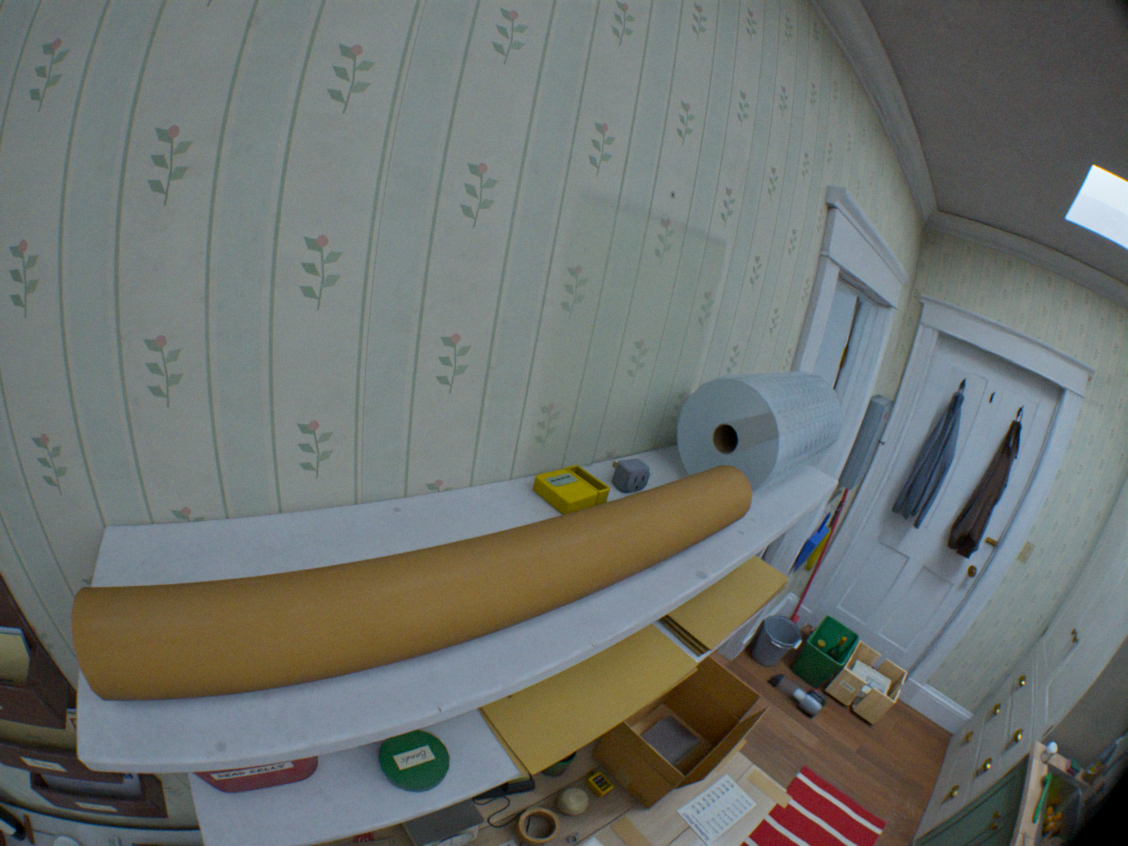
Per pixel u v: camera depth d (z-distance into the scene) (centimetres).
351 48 26.4
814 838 87.8
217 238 26.7
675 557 41.6
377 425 40.1
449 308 40.1
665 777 68.7
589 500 47.5
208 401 30.2
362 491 41.5
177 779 36.5
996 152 72.1
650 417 63.8
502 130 36.2
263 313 30.8
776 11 49.9
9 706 12.7
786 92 57.8
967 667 124.7
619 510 36.2
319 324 33.9
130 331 24.6
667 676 50.8
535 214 41.4
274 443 34.8
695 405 56.7
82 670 11.2
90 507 25.3
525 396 48.9
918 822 70.2
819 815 99.2
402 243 35.4
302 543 33.9
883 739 131.4
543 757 37.7
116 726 12.1
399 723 20.8
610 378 55.7
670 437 69.1
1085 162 36.5
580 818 69.6
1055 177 55.6
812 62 60.0
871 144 87.9
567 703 45.6
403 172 33.1
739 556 42.7
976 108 60.7
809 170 69.3
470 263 39.6
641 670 51.7
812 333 88.8
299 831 22.7
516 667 26.8
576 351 50.8
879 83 77.3
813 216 75.4
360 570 24.3
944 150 94.6
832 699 168.1
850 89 72.5
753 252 65.5
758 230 64.4
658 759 68.9
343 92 27.7
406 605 23.4
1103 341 75.7
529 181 39.7
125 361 25.0
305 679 19.7
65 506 23.5
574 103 38.9
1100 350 77.9
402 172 33.0
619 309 52.3
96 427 24.5
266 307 30.8
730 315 67.2
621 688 48.5
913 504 170.3
